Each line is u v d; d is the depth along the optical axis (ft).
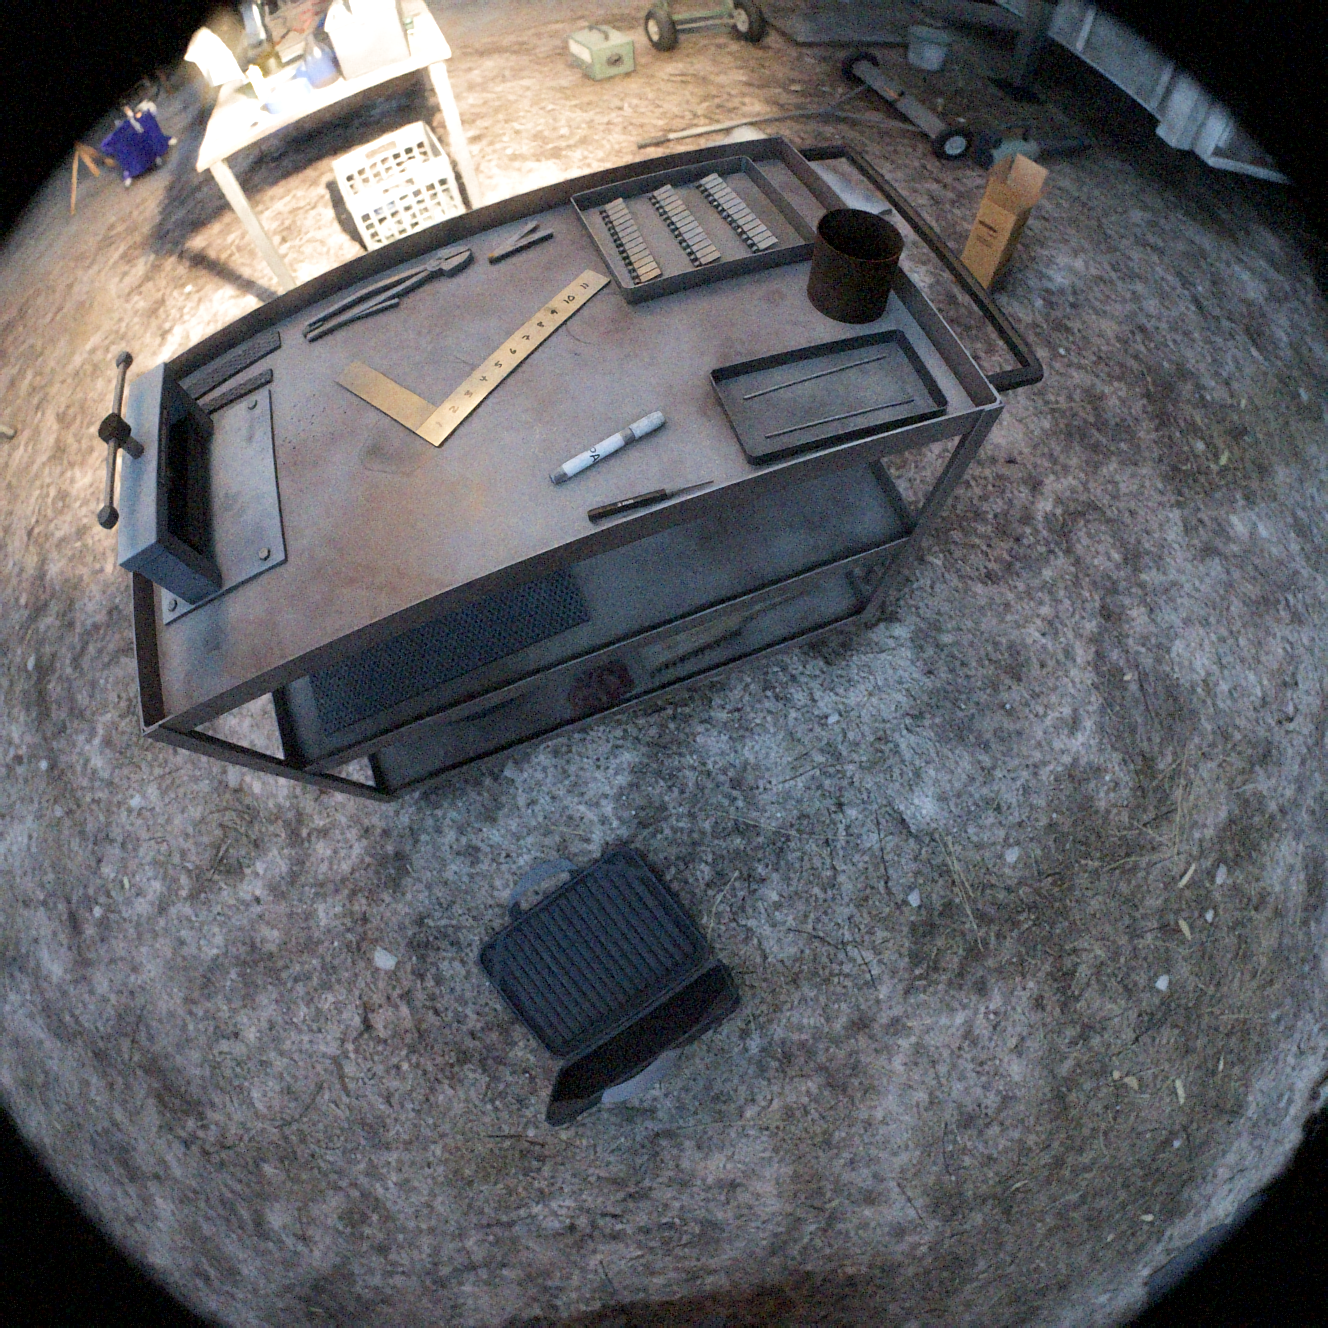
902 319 2.530
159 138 7.219
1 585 5.529
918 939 4.445
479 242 2.728
